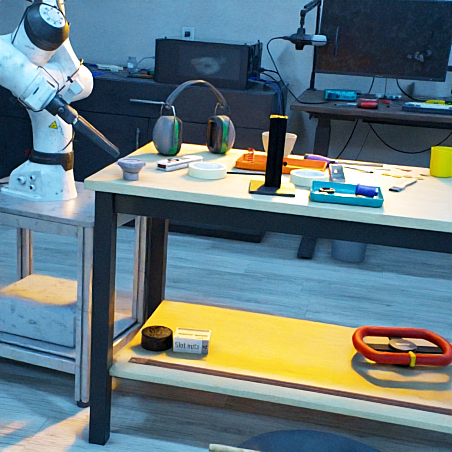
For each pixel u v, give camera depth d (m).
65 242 3.762
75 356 2.277
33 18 1.755
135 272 2.512
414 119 3.435
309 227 1.832
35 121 2.242
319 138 3.867
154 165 2.084
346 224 1.812
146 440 2.153
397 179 2.117
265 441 1.373
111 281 1.979
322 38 3.657
